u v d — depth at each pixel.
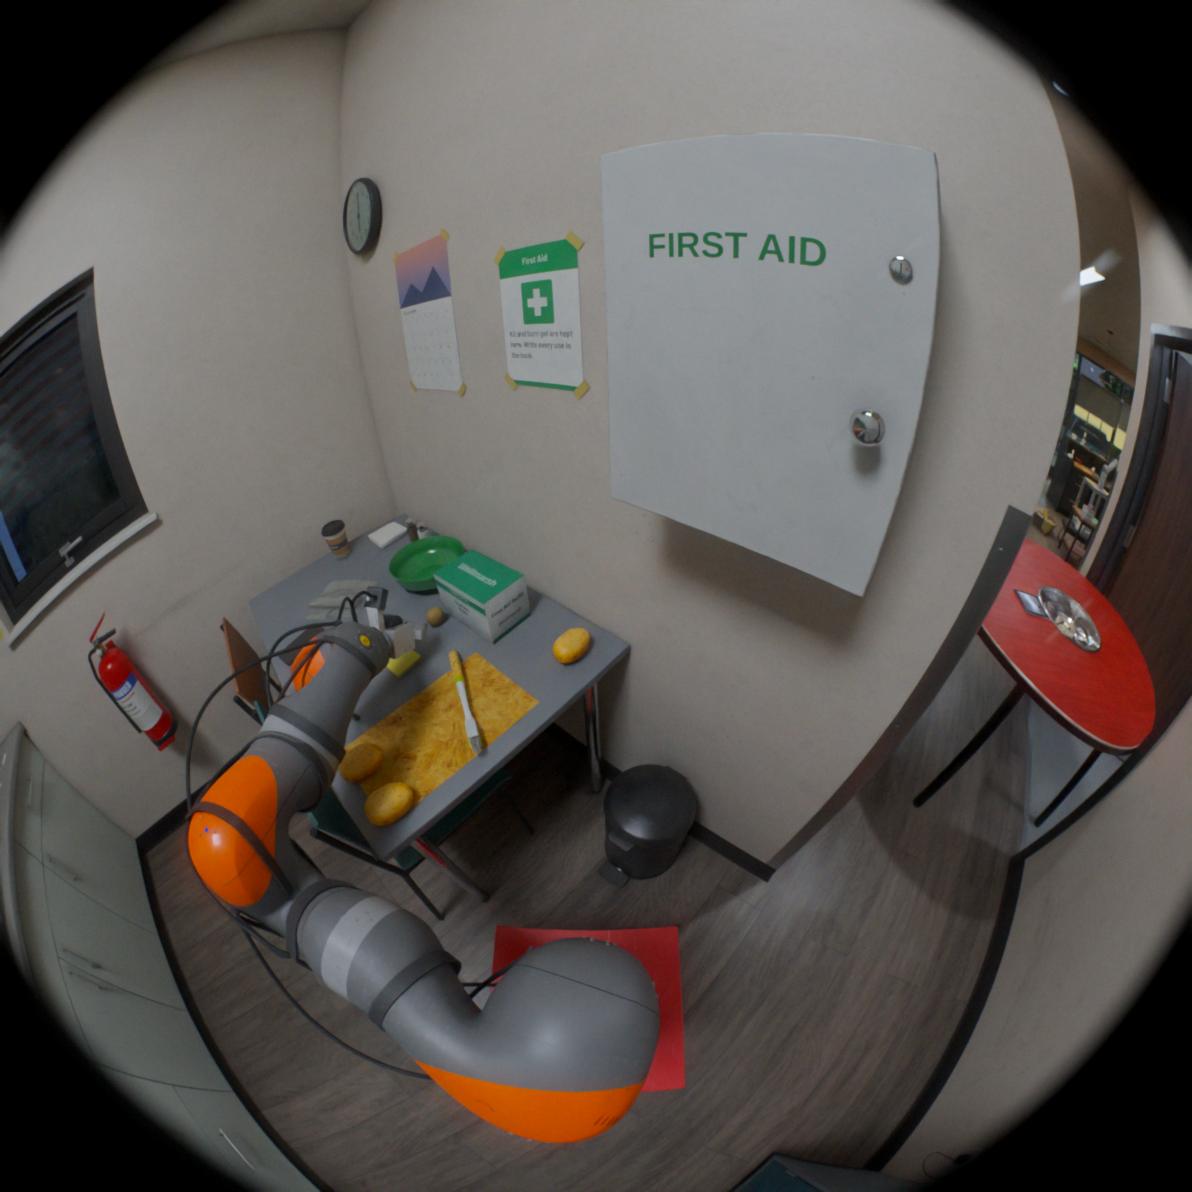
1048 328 0.196
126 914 0.510
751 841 1.067
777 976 0.842
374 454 1.457
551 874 1.191
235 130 0.387
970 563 0.401
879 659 0.564
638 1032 0.224
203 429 0.905
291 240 0.823
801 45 0.145
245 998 0.628
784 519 0.429
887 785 1.297
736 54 0.202
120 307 0.472
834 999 0.727
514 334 0.742
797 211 0.245
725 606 0.742
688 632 0.840
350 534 1.508
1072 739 1.137
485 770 0.738
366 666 0.636
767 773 0.878
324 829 0.591
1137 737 0.415
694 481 0.487
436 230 0.709
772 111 0.251
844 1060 0.534
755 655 0.746
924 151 0.128
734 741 0.905
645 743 1.180
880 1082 0.406
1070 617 0.902
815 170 0.207
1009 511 0.334
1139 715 0.458
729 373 0.387
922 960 0.723
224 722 1.263
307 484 1.290
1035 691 0.694
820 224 0.240
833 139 0.174
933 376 0.339
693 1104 0.533
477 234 0.652
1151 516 0.584
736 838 1.114
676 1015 0.464
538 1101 0.161
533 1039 0.208
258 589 1.265
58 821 0.422
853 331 0.281
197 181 0.427
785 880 1.098
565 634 0.941
